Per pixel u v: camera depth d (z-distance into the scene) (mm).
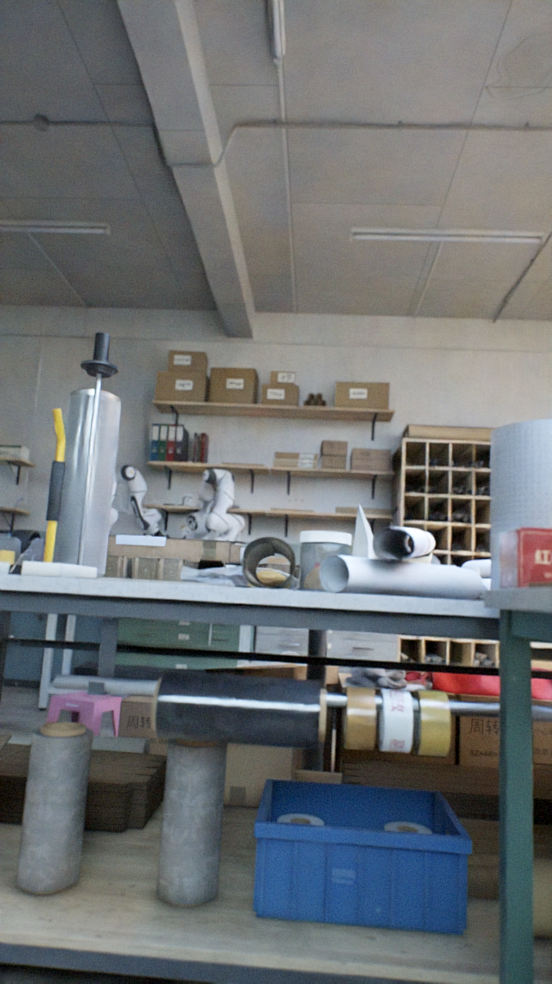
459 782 1864
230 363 5437
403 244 4323
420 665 2255
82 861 1396
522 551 989
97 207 4095
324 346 5416
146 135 3416
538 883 1168
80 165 3692
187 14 2549
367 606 1131
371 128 3224
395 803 1463
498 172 3551
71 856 1262
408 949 1117
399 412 5290
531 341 5326
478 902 1308
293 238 4325
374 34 2726
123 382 5461
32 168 3743
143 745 2045
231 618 1167
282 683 1132
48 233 4435
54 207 4122
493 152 3396
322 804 1471
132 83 3067
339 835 1194
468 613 1120
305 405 5185
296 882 1196
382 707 1130
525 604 887
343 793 1472
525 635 964
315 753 2317
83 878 1316
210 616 1170
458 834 1222
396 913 1179
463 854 1189
